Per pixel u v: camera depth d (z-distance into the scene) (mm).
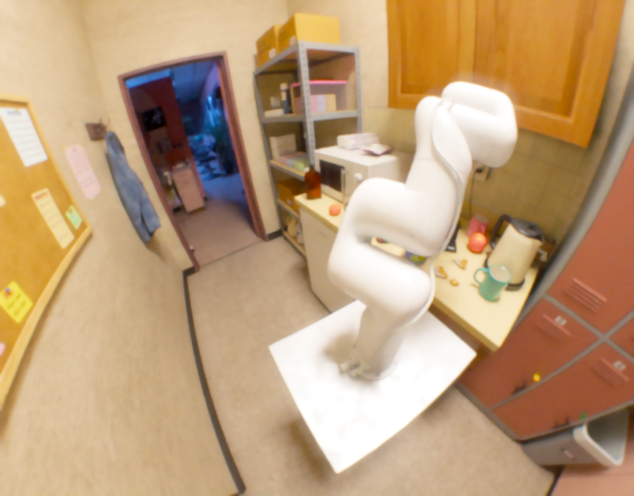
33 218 324
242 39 1285
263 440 953
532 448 580
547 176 556
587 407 356
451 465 720
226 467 747
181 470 474
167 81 2435
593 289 349
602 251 310
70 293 431
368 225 312
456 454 760
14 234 248
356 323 567
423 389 399
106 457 260
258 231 2581
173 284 1608
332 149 1172
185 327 1432
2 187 216
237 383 1243
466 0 321
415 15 471
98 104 866
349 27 967
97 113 851
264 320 1660
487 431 806
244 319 1676
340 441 337
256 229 2558
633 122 157
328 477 780
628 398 227
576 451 358
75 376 320
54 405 216
